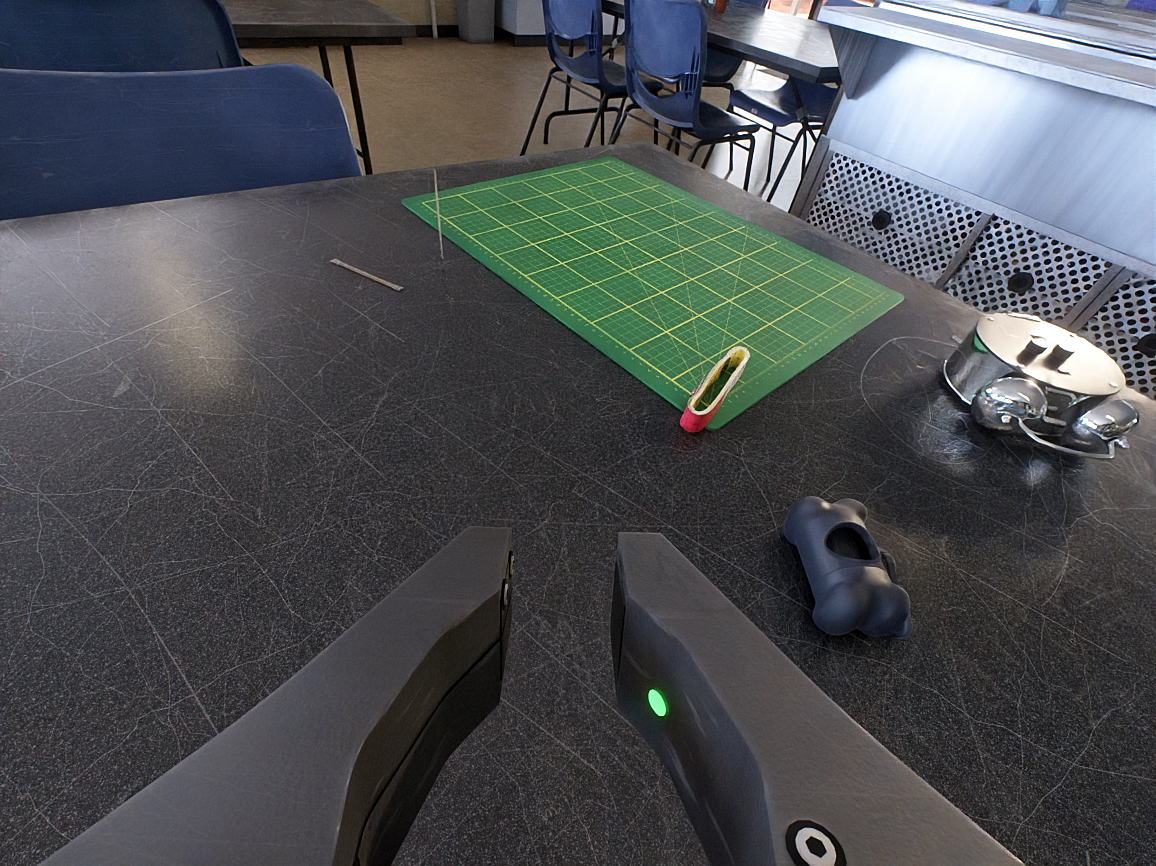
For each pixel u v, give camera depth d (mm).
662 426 400
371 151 2681
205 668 250
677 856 219
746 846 61
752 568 320
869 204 1646
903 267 1631
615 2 2057
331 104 700
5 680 238
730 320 510
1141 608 329
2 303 420
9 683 237
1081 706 281
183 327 423
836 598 273
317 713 62
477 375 419
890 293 584
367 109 3135
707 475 369
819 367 475
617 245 597
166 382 378
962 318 566
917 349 513
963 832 52
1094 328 1571
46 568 276
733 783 65
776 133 2321
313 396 384
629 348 461
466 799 225
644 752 244
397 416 378
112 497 309
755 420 415
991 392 413
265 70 665
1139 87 937
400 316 463
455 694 82
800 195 1805
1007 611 317
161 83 631
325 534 306
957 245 1540
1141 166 1151
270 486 325
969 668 290
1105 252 1246
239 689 245
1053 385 403
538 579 300
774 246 638
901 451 408
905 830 52
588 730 248
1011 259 1421
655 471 367
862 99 1546
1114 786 255
